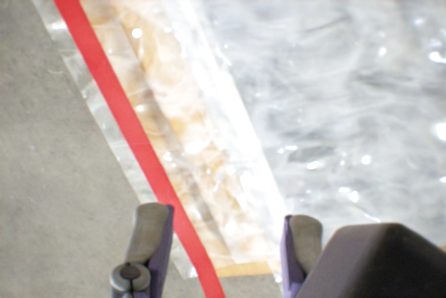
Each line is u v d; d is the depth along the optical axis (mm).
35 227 2000
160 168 511
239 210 528
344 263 105
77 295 2151
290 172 498
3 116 1766
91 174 1818
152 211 251
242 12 431
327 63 439
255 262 578
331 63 438
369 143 468
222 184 516
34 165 1847
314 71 444
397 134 458
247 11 430
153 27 464
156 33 450
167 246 241
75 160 1801
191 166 512
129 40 475
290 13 424
